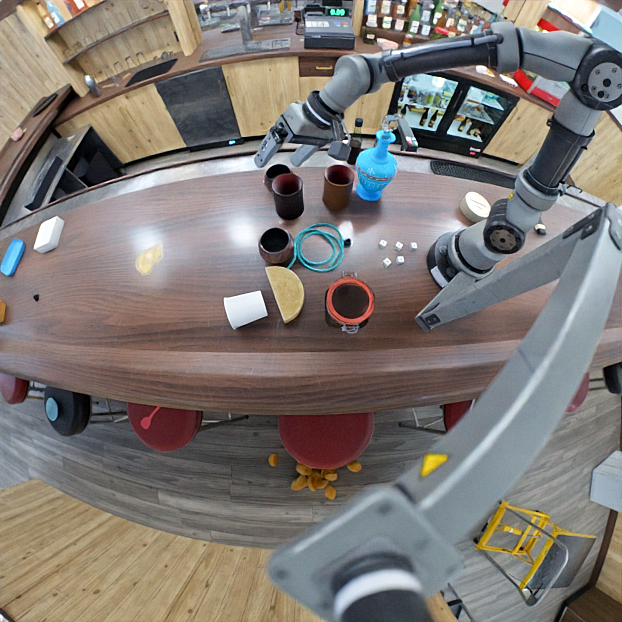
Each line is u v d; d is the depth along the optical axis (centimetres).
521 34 9.5
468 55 14.7
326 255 58.5
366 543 5.8
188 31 107.4
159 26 99.6
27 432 140.0
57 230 61.9
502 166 200.8
